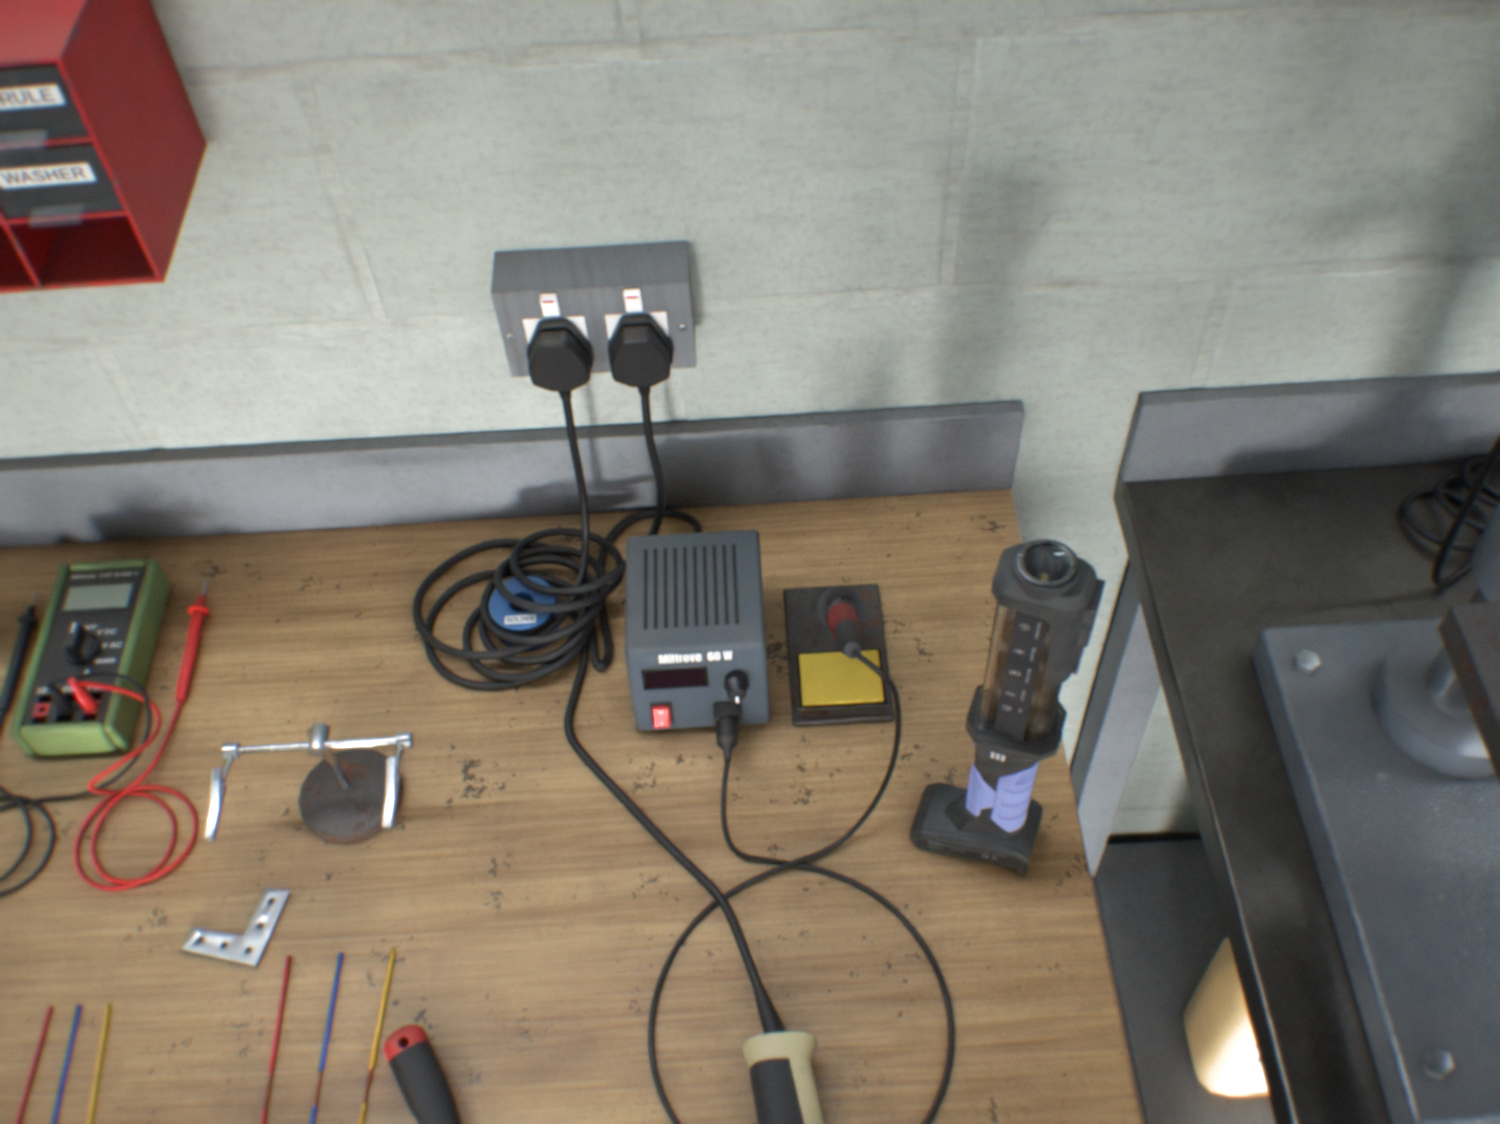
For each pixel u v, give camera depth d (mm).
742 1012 1016
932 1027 1004
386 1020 1022
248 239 1059
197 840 1115
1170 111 1007
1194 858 1876
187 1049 1015
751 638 1095
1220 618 1206
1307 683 1117
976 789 1007
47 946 1066
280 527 1298
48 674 1169
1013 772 969
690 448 1237
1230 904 1064
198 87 958
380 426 1222
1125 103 1000
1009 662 871
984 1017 1007
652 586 1129
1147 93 994
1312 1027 995
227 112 974
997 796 1001
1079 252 1104
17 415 1193
